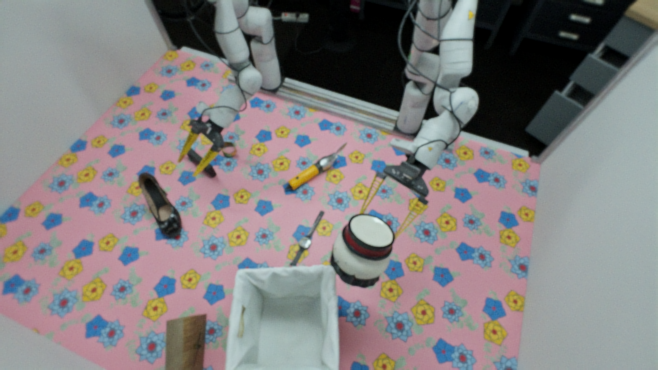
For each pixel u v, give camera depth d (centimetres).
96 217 117.1
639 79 86.4
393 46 291.1
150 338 98.1
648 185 70.0
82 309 101.8
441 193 124.0
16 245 111.6
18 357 72.1
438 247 113.4
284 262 110.0
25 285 105.1
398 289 106.2
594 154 95.0
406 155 82.9
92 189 122.6
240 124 139.1
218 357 95.8
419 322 101.4
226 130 137.4
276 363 93.6
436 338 99.2
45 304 102.4
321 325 98.0
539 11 252.2
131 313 101.4
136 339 97.9
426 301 104.5
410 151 74.8
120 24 134.4
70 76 123.0
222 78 152.4
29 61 109.3
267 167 128.6
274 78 140.5
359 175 127.4
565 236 94.8
